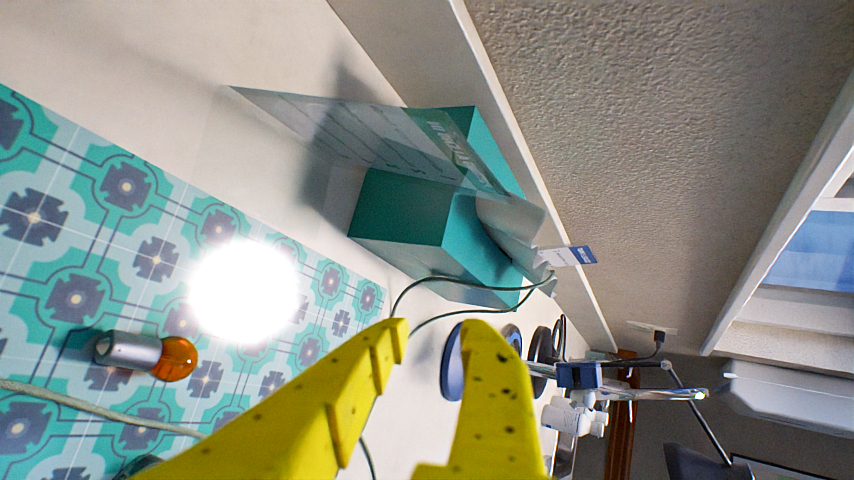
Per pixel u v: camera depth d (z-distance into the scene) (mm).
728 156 418
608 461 2118
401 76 390
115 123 215
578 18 312
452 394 568
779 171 421
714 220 542
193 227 251
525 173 503
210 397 271
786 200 442
